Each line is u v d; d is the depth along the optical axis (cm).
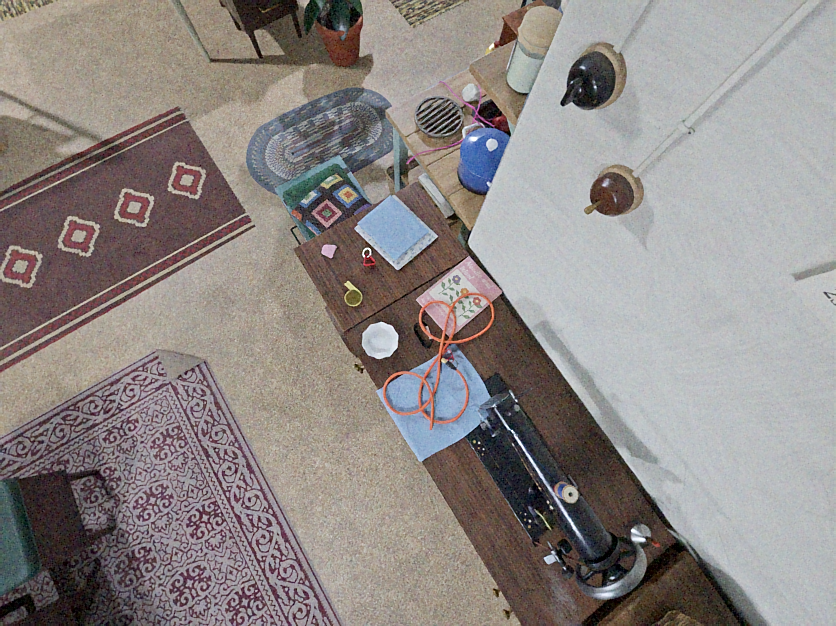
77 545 134.1
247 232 190.4
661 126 42.4
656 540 92.2
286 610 150.3
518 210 77.6
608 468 95.9
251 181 197.7
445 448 95.6
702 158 40.4
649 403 74.0
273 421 168.4
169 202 192.4
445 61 222.1
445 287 105.9
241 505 159.0
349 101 212.0
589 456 96.5
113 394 168.1
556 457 96.1
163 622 147.7
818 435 46.1
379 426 169.6
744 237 41.0
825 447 46.1
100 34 217.4
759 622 82.6
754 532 67.1
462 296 104.6
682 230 47.1
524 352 102.5
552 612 87.5
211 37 219.9
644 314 61.5
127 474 160.3
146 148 199.6
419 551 157.8
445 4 232.5
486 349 102.3
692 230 45.9
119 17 220.9
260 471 162.5
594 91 43.4
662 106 41.1
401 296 105.2
